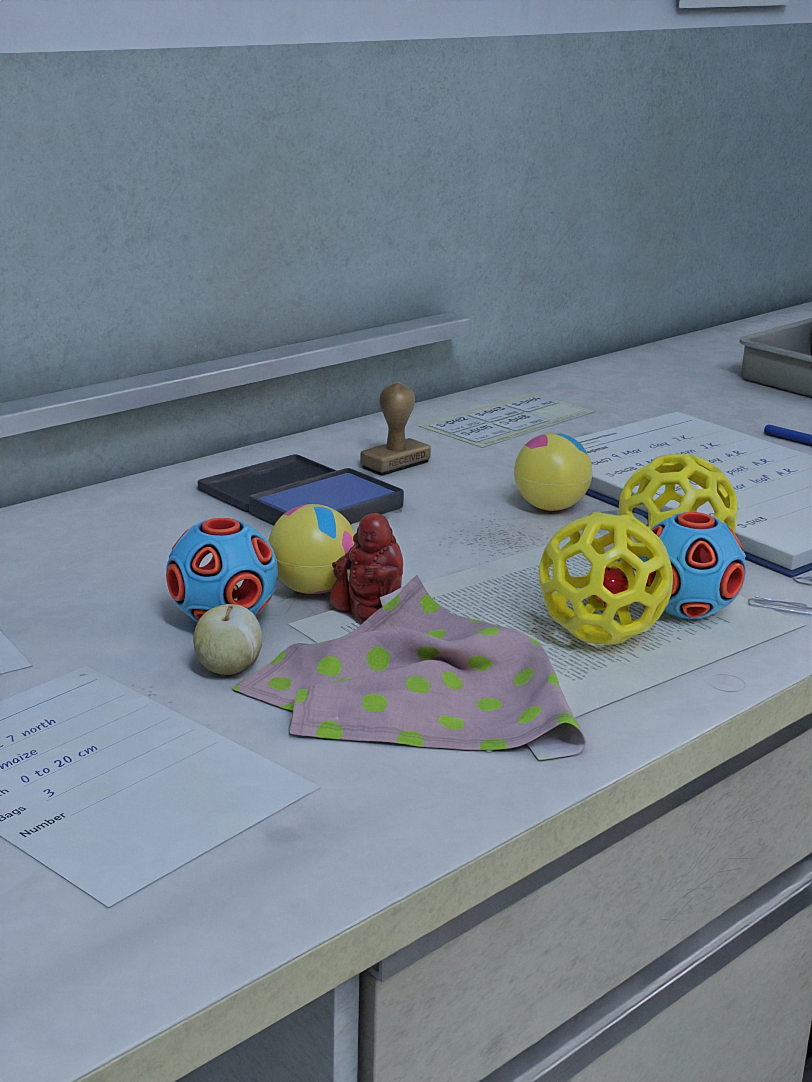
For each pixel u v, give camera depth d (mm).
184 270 1260
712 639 1000
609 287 1668
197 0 1191
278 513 1162
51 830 770
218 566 958
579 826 817
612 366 1634
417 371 1494
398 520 1190
